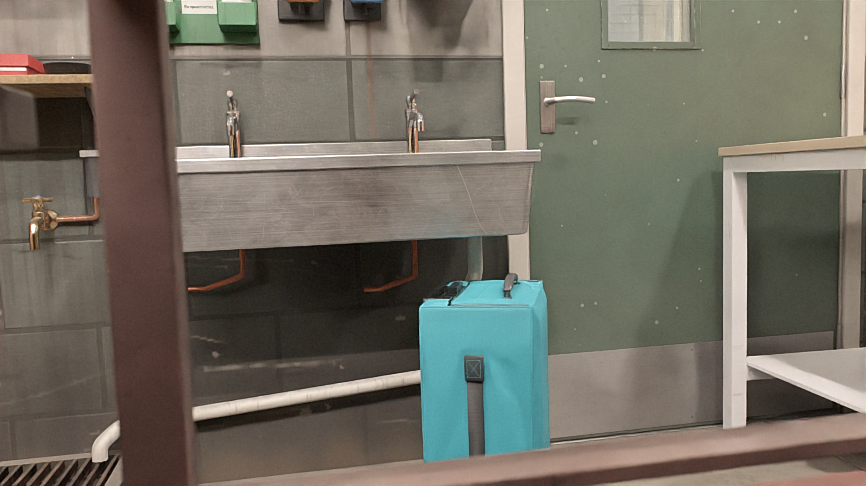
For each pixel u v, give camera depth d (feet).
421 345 4.697
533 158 5.382
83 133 5.875
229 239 5.068
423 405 4.736
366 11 6.119
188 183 4.943
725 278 6.950
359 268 6.540
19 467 5.912
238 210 5.043
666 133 7.020
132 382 1.266
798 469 6.270
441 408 4.680
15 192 5.923
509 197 5.421
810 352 7.166
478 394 4.630
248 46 6.190
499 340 4.587
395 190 5.238
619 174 6.959
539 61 6.711
